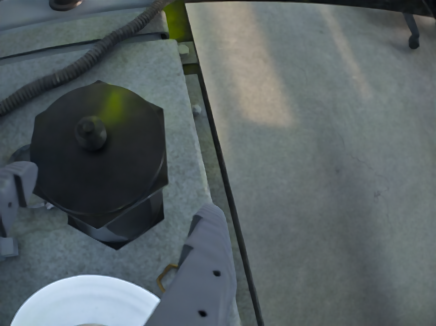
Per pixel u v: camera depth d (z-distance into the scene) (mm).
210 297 61
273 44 1167
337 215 972
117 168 176
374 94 1174
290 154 1017
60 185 168
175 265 298
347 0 736
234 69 1095
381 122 1132
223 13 1183
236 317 294
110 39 360
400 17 1409
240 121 1027
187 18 517
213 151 437
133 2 415
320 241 934
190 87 466
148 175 180
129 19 403
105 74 359
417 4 776
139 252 300
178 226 315
